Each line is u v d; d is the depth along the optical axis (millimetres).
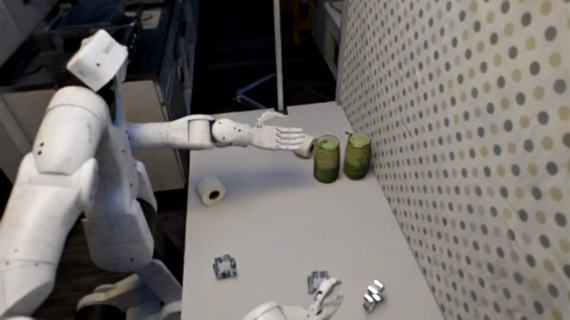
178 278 1197
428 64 921
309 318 655
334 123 1676
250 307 1036
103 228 917
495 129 704
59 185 597
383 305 1033
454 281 925
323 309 706
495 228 740
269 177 1424
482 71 720
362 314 1015
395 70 1118
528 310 675
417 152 1040
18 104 1793
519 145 647
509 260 710
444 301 990
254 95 2963
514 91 643
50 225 572
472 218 815
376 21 1218
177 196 2367
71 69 683
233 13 4813
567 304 586
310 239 1204
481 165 760
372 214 1277
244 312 1026
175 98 2258
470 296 861
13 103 1786
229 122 1119
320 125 1667
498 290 755
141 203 1071
